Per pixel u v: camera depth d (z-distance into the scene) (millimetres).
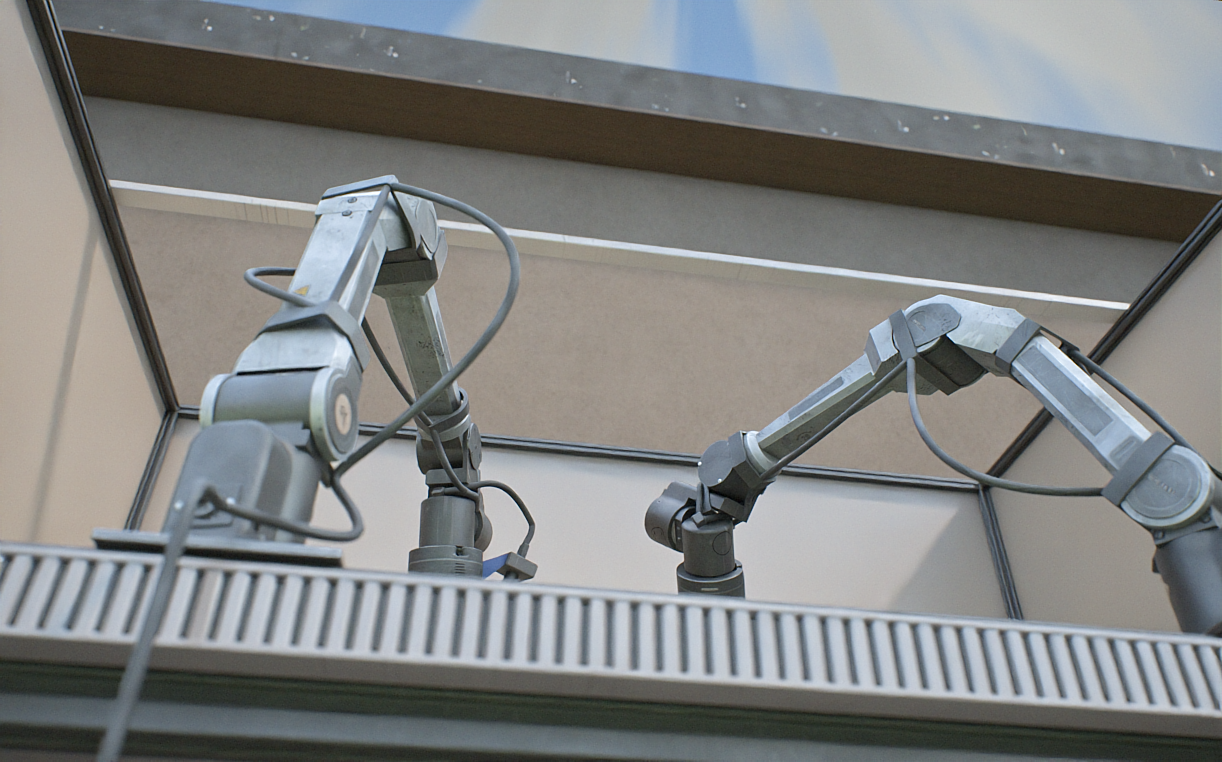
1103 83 16691
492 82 2348
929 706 507
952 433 2150
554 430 1982
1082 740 544
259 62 2272
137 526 1658
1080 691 516
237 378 642
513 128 2415
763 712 520
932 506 1970
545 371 2070
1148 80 16319
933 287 1551
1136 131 16734
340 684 494
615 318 2194
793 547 1859
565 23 17753
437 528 994
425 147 2437
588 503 1846
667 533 1102
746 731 522
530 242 1480
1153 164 2598
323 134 2404
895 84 17893
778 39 17879
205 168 2268
